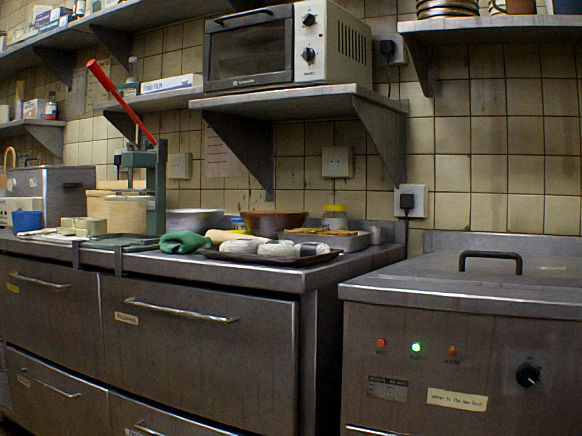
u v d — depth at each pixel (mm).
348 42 1287
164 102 1670
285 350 1017
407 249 1444
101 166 2073
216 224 1598
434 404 883
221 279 1047
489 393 832
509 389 814
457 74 1356
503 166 1311
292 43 1225
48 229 1518
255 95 1249
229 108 1360
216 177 1774
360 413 956
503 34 1198
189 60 1814
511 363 812
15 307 1528
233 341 1079
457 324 859
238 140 1513
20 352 1542
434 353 881
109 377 1295
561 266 998
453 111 1369
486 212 1341
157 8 1664
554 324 774
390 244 1422
